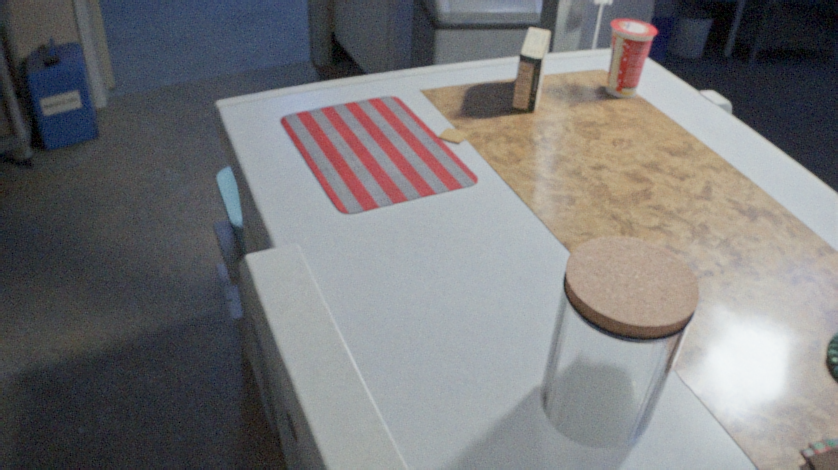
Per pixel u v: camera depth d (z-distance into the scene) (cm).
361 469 52.6
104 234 209.4
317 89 99.1
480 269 71.9
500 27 199.6
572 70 112.1
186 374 171.5
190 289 194.4
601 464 55.6
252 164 83.0
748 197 88.0
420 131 91.7
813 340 68.8
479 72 107.8
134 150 247.4
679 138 97.9
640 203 83.9
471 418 57.9
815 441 58.9
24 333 175.3
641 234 79.1
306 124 90.9
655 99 107.2
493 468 54.5
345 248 72.5
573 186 85.1
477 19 196.6
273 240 72.6
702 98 109.9
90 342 175.7
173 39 328.9
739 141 99.9
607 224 79.9
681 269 51.8
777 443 58.5
